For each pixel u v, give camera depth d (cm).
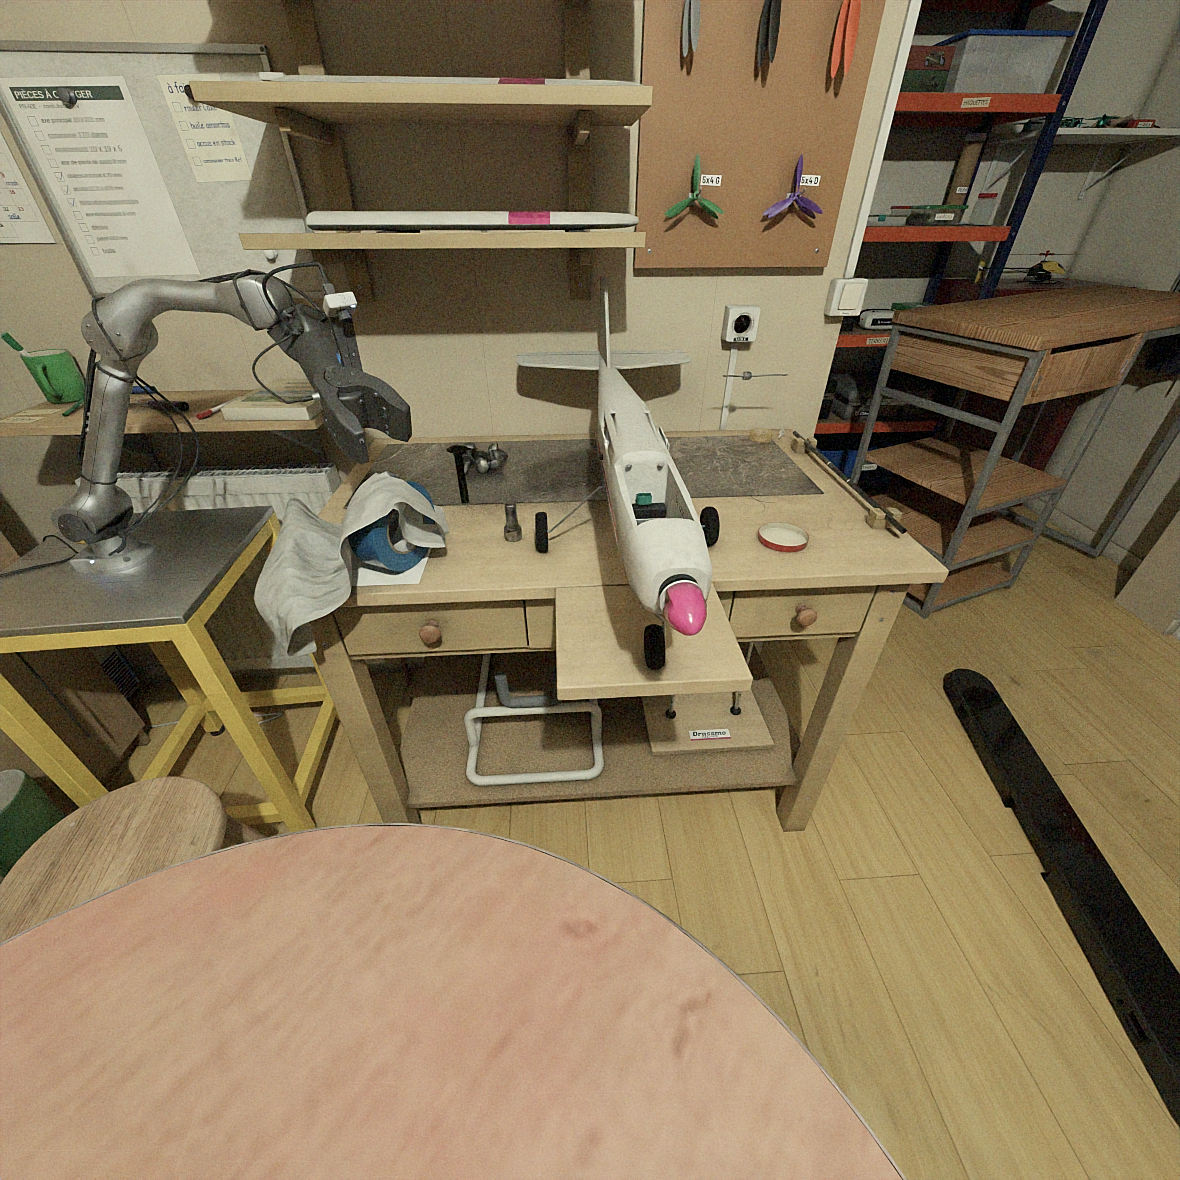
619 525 59.2
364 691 95.6
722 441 128.4
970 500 172.1
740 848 128.2
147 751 151.4
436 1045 38.7
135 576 97.3
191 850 82.4
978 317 164.9
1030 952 110.2
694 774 123.4
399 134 99.4
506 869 49.0
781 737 132.0
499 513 98.6
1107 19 198.6
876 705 165.2
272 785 114.8
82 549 105.1
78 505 91.3
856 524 95.0
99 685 135.9
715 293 118.6
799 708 164.3
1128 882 121.7
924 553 87.0
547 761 126.4
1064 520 253.9
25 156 96.7
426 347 121.1
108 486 92.8
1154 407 214.5
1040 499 267.0
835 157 103.3
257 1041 38.9
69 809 126.4
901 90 179.8
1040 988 105.1
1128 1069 95.2
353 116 88.4
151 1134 35.0
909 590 205.8
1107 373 159.9
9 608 89.5
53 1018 40.0
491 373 125.3
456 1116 35.7
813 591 87.2
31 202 101.3
